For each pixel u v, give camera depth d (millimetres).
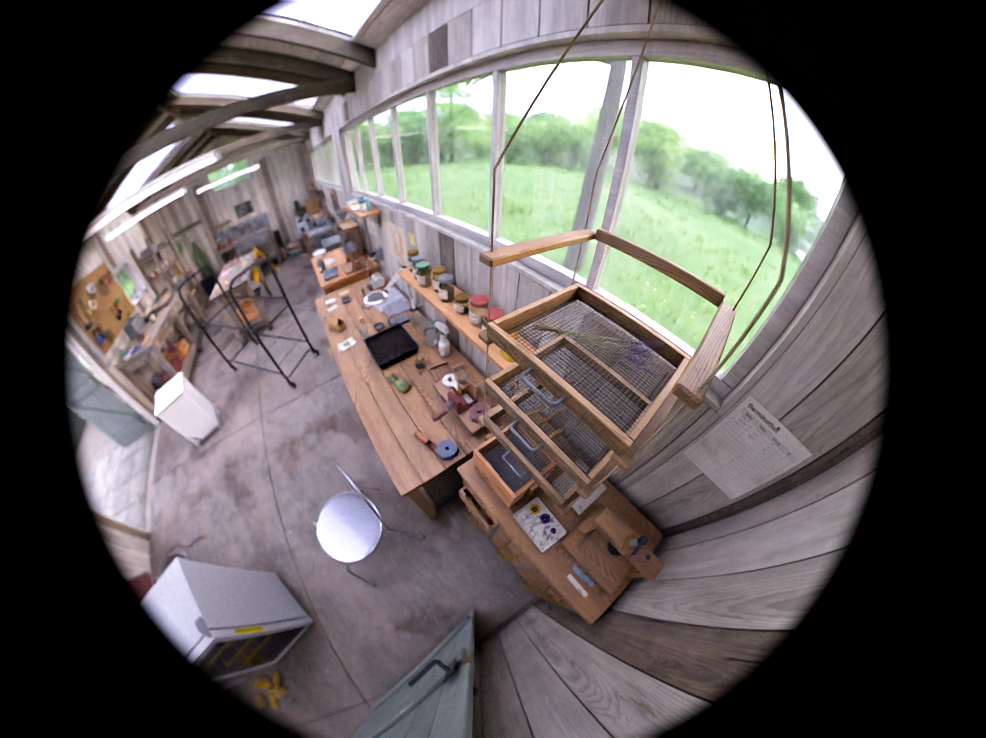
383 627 1053
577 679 353
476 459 857
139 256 1857
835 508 158
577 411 356
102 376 1067
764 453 363
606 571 587
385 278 2192
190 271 3181
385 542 1441
